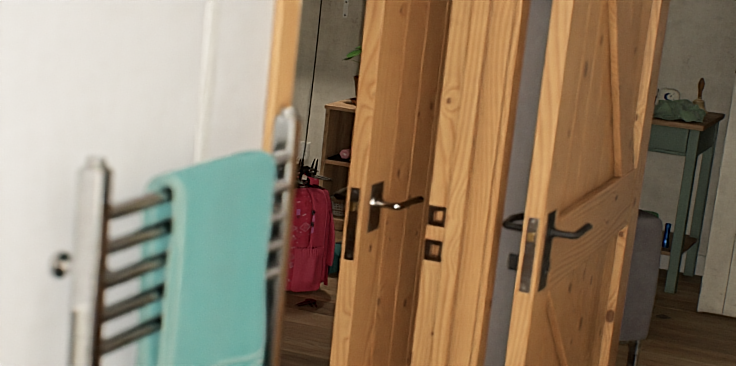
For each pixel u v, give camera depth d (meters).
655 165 6.684
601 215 3.738
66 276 1.901
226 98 2.180
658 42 3.971
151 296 1.907
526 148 3.489
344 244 3.418
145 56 1.966
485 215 3.331
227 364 2.091
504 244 3.480
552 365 3.654
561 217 3.396
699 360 5.531
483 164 3.310
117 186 1.966
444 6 3.557
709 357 5.573
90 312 1.793
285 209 2.204
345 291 3.439
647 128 4.050
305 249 5.909
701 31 6.498
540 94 3.177
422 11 3.455
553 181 3.244
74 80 1.835
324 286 6.086
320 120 7.267
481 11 3.219
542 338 3.511
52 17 1.771
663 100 6.418
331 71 7.197
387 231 3.528
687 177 6.251
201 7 2.068
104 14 1.865
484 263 3.362
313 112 7.274
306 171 5.958
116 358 2.047
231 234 2.032
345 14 7.110
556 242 3.372
